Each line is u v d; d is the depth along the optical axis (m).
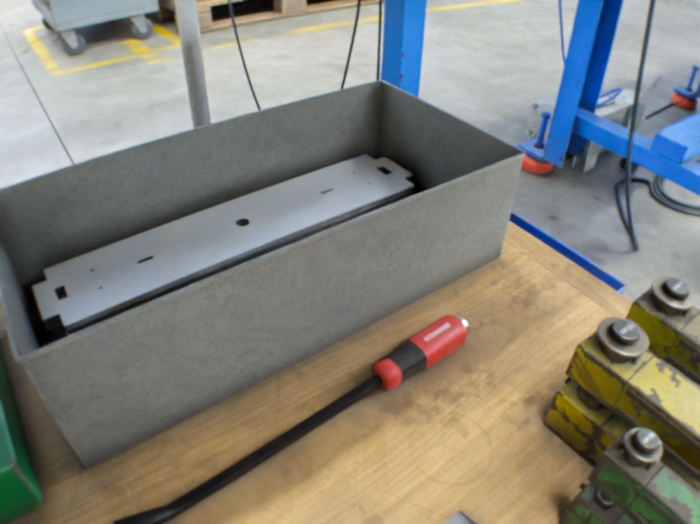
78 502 0.474
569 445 0.530
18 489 0.439
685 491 0.359
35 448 0.516
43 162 1.449
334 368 0.610
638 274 1.101
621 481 0.383
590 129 1.231
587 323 0.669
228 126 0.729
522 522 0.469
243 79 1.930
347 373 0.604
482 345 0.639
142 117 1.674
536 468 0.512
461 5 2.933
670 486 0.363
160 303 0.447
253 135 0.761
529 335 0.652
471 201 0.649
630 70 2.171
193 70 1.068
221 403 0.569
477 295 0.707
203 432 0.541
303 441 0.536
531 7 2.994
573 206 1.301
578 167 1.459
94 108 1.741
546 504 0.482
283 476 0.505
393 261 0.618
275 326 0.556
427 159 0.825
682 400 0.423
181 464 0.511
